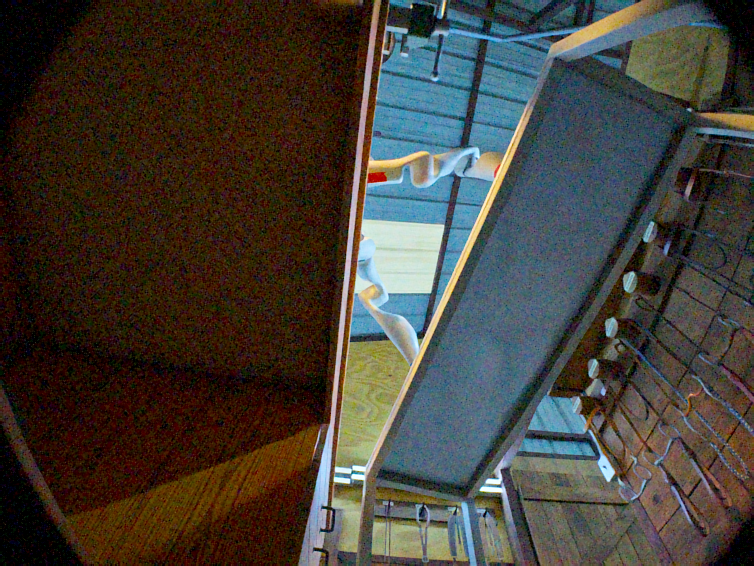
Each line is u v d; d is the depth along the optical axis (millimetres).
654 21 333
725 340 1076
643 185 688
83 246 841
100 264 860
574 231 729
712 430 1021
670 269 1349
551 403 4018
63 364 893
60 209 802
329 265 856
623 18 380
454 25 3455
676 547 1076
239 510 644
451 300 764
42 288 890
